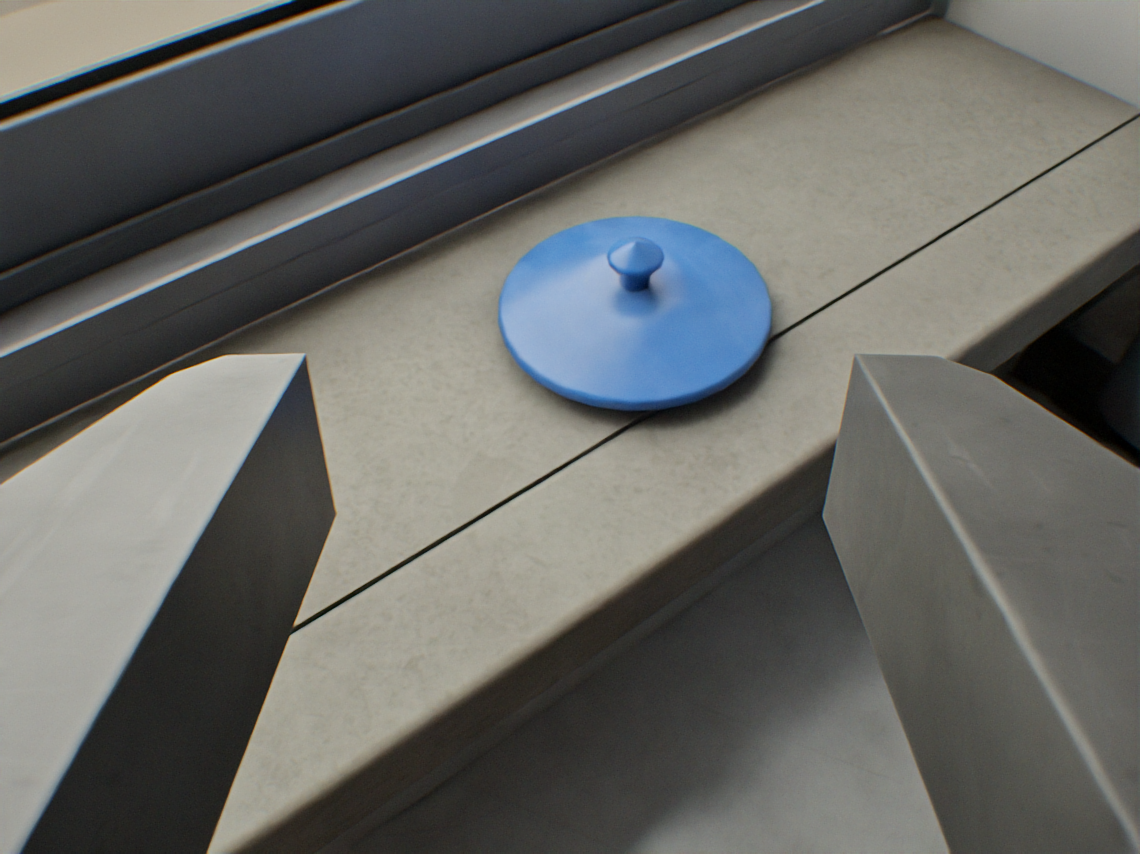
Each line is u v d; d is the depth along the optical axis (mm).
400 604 226
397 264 313
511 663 215
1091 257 301
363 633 221
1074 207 318
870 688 327
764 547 361
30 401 264
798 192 330
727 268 284
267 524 91
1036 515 76
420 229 315
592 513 241
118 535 75
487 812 305
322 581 231
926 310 286
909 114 362
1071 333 444
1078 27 365
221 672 79
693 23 383
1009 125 354
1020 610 66
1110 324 445
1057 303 303
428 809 306
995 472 81
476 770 315
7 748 56
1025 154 341
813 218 320
